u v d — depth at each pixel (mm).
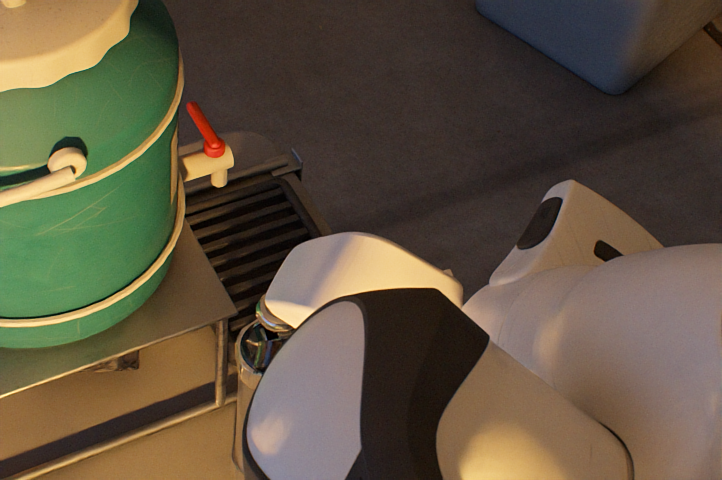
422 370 400
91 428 1106
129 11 831
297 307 599
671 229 2319
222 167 1066
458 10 2653
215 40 2522
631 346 450
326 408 404
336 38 2561
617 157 2423
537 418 426
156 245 968
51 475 1074
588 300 483
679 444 428
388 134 2403
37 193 801
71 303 933
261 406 434
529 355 513
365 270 592
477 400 412
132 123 839
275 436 417
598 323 469
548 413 432
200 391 1141
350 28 2584
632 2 2338
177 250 1050
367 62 2524
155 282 1001
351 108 2438
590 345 470
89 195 853
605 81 2506
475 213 2298
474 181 2348
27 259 879
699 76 2594
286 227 1265
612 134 2462
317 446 397
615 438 458
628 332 453
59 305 929
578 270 535
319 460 393
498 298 552
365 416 388
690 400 427
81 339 985
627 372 451
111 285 944
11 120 802
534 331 515
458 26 2620
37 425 1103
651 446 440
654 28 2403
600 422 471
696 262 450
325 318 437
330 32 2570
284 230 1263
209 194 1290
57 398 1122
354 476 374
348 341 418
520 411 422
